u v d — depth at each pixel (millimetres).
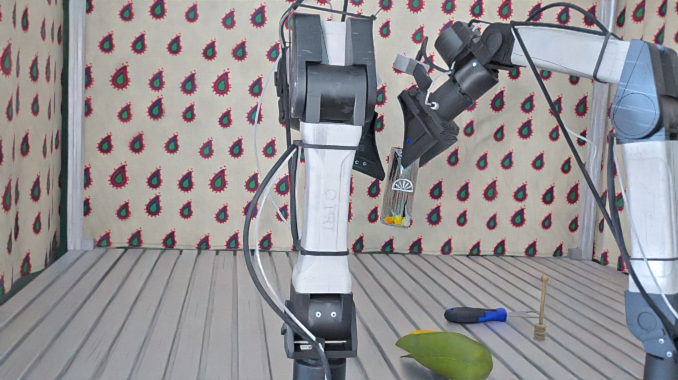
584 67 894
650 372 836
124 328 1065
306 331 737
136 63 1587
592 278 1568
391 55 1692
